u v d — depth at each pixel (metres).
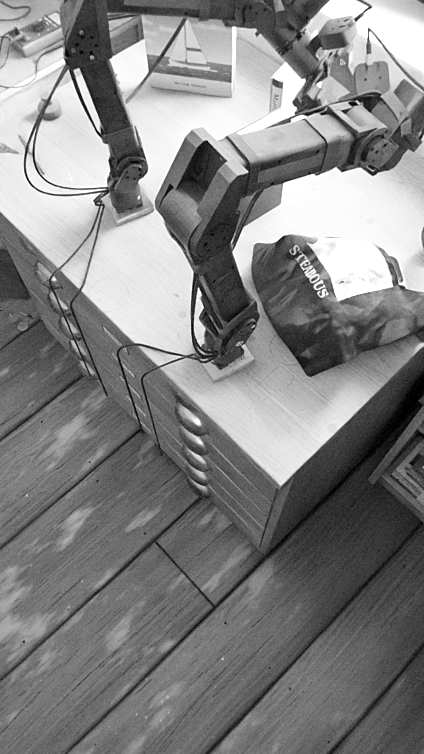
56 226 1.172
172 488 1.807
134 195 1.139
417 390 1.565
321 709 1.540
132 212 1.167
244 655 1.600
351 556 1.714
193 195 0.673
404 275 1.115
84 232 1.165
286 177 0.697
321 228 1.165
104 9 0.793
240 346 0.960
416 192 1.207
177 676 1.577
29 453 1.858
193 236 0.664
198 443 1.299
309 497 1.403
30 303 2.105
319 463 1.097
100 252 1.142
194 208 0.664
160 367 1.029
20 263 1.568
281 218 1.177
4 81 1.443
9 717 1.532
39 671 1.582
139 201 1.166
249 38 1.436
